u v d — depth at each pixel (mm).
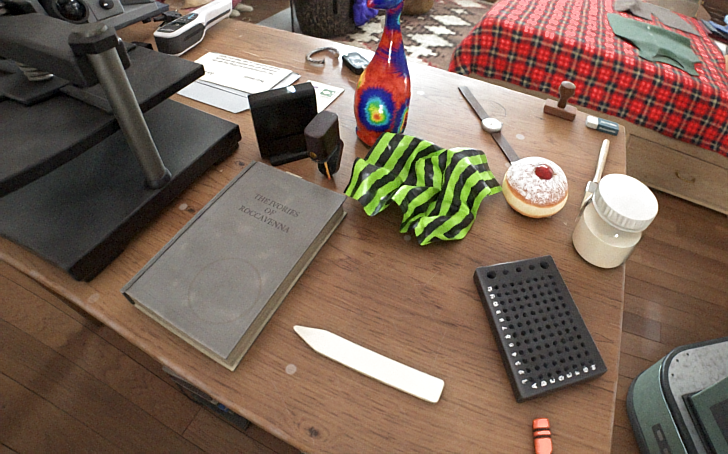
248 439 859
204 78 632
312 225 405
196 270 342
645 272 1436
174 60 439
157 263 339
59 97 357
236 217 397
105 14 620
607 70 1541
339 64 730
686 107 1495
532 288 394
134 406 861
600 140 645
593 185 537
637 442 930
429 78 726
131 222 366
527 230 477
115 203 370
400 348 348
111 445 796
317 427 284
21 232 326
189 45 710
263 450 847
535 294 388
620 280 434
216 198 412
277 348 329
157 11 717
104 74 297
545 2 1947
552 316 373
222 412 868
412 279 406
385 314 372
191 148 452
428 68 755
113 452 788
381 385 319
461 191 474
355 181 439
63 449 782
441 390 318
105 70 295
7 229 327
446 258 432
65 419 821
